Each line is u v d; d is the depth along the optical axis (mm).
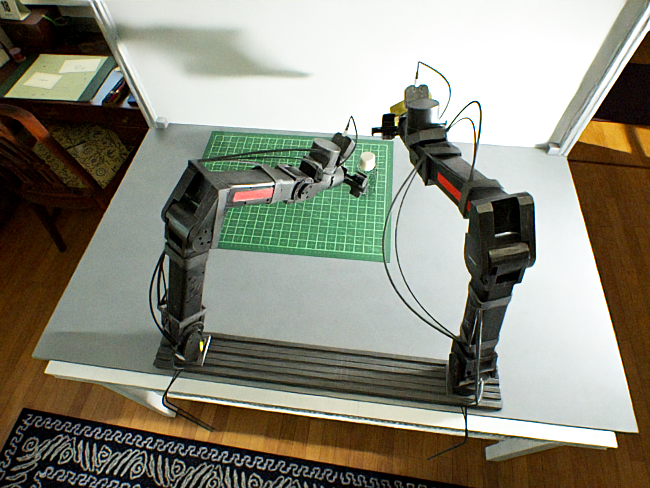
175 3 1017
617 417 829
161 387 894
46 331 971
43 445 1613
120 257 1081
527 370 888
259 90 1211
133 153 1942
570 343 917
